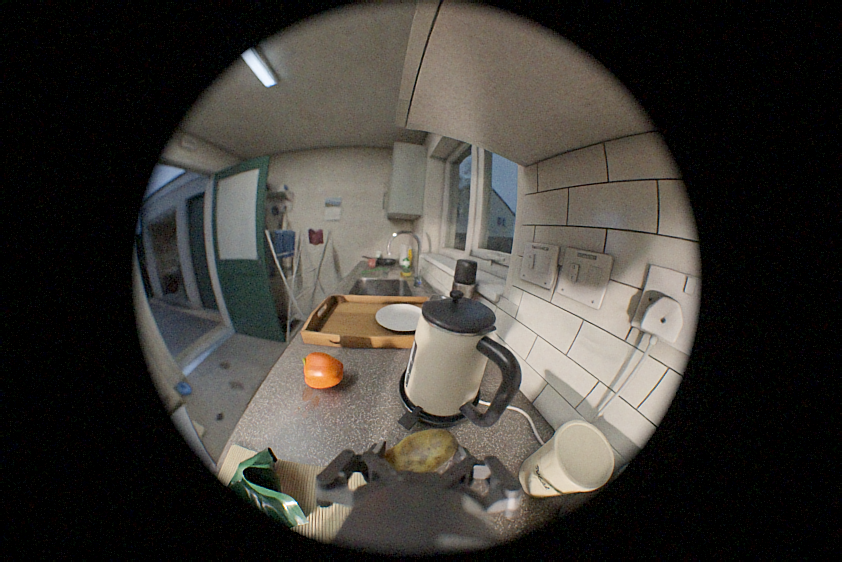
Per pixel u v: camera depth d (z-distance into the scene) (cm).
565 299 19.9
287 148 112.5
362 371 31.8
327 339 37.6
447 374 18.5
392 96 68.2
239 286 106.4
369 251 180.5
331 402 22.0
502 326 36.4
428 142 112.2
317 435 14.8
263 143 86.8
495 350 15.2
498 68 6.3
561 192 19.0
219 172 65.3
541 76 5.1
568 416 13.2
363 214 166.9
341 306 61.6
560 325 20.3
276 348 120.1
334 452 12.9
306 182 139.4
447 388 18.8
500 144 21.2
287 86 36.4
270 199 130.9
